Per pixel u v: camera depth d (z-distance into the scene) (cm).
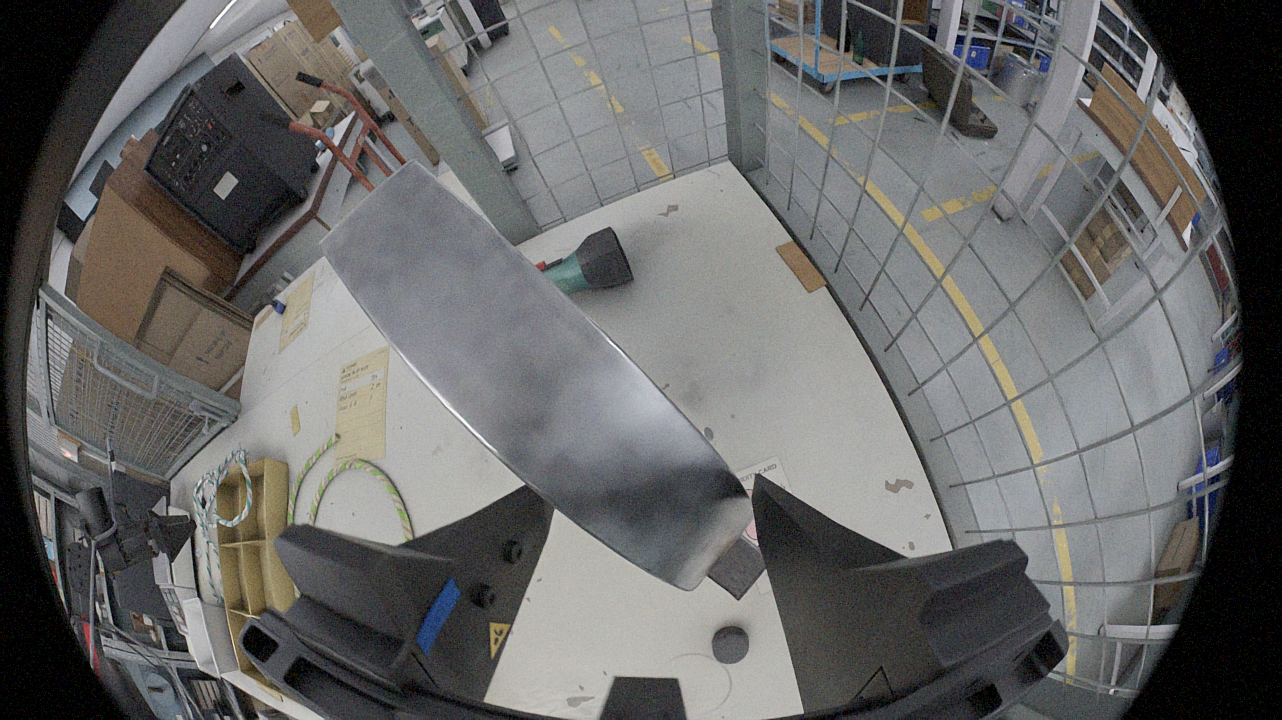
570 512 8.7
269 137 75.2
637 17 26.6
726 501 10.8
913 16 123.9
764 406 30.4
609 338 9.2
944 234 122.1
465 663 6.3
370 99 270.6
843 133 156.0
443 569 6.1
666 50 226.3
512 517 8.9
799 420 29.2
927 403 29.1
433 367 8.2
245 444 46.8
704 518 10.4
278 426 45.2
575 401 8.8
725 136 170.8
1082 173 6.5
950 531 24.1
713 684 22.1
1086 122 45.8
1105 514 53.2
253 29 199.9
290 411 45.3
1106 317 70.9
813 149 155.3
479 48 340.3
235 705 56.7
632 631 25.5
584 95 218.4
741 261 36.3
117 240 43.0
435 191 9.2
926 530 22.5
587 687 24.0
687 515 10.0
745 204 39.0
